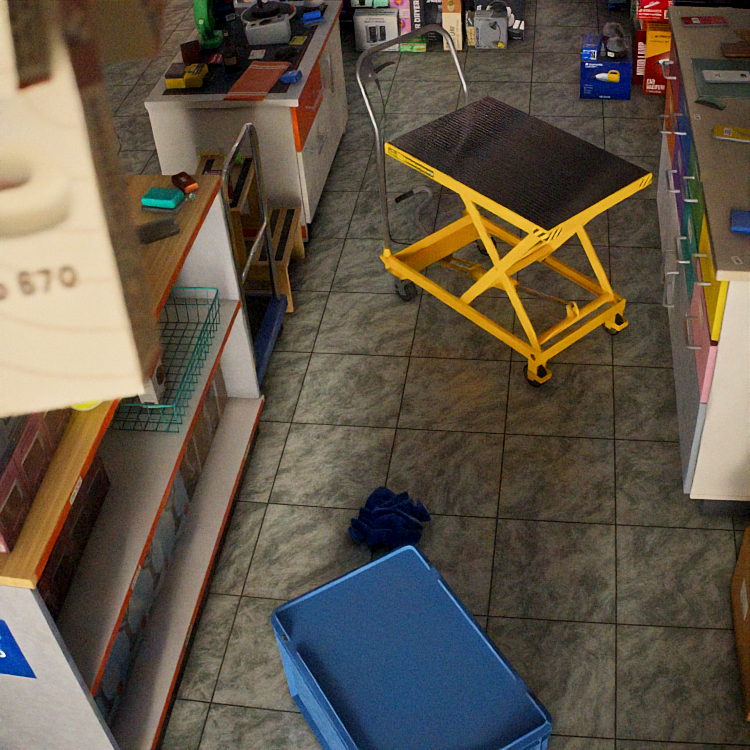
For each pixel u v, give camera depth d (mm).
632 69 4862
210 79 3752
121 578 2240
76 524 2261
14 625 1862
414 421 3276
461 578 2815
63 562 2195
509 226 4026
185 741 2501
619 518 2923
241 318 2993
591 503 2973
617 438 3154
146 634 2581
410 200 4213
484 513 2978
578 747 2412
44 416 1930
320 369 3491
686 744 2388
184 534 2819
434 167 3175
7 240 239
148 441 2550
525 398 3314
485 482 3066
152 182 2697
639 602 2706
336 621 2361
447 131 3334
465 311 3451
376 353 3530
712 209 2515
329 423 3298
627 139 4461
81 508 2286
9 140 231
